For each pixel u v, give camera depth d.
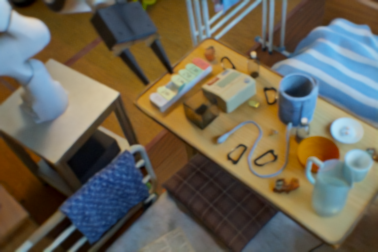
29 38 1.458
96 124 1.730
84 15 2.959
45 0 0.982
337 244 1.119
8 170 2.314
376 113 1.626
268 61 2.522
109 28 0.892
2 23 1.367
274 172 1.257
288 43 2.583
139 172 1.577
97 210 1.534
